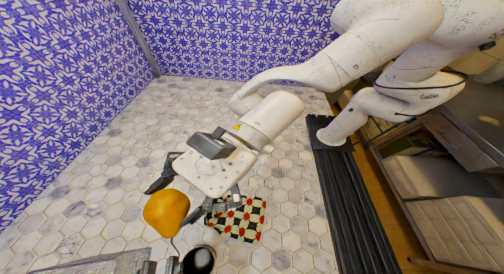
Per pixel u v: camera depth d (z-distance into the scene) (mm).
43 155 524
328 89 270
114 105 770
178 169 240
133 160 635
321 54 252
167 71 1054
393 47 213
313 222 524
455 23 223
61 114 558
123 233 471
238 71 1018
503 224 787
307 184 613
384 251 451
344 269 420
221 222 505
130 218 499
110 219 493
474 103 1029
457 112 948
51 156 546
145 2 718
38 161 513
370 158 1684
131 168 612
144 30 828
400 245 1165
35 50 470
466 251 847
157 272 419
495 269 745
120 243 455
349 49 226
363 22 219
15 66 435
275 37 817
